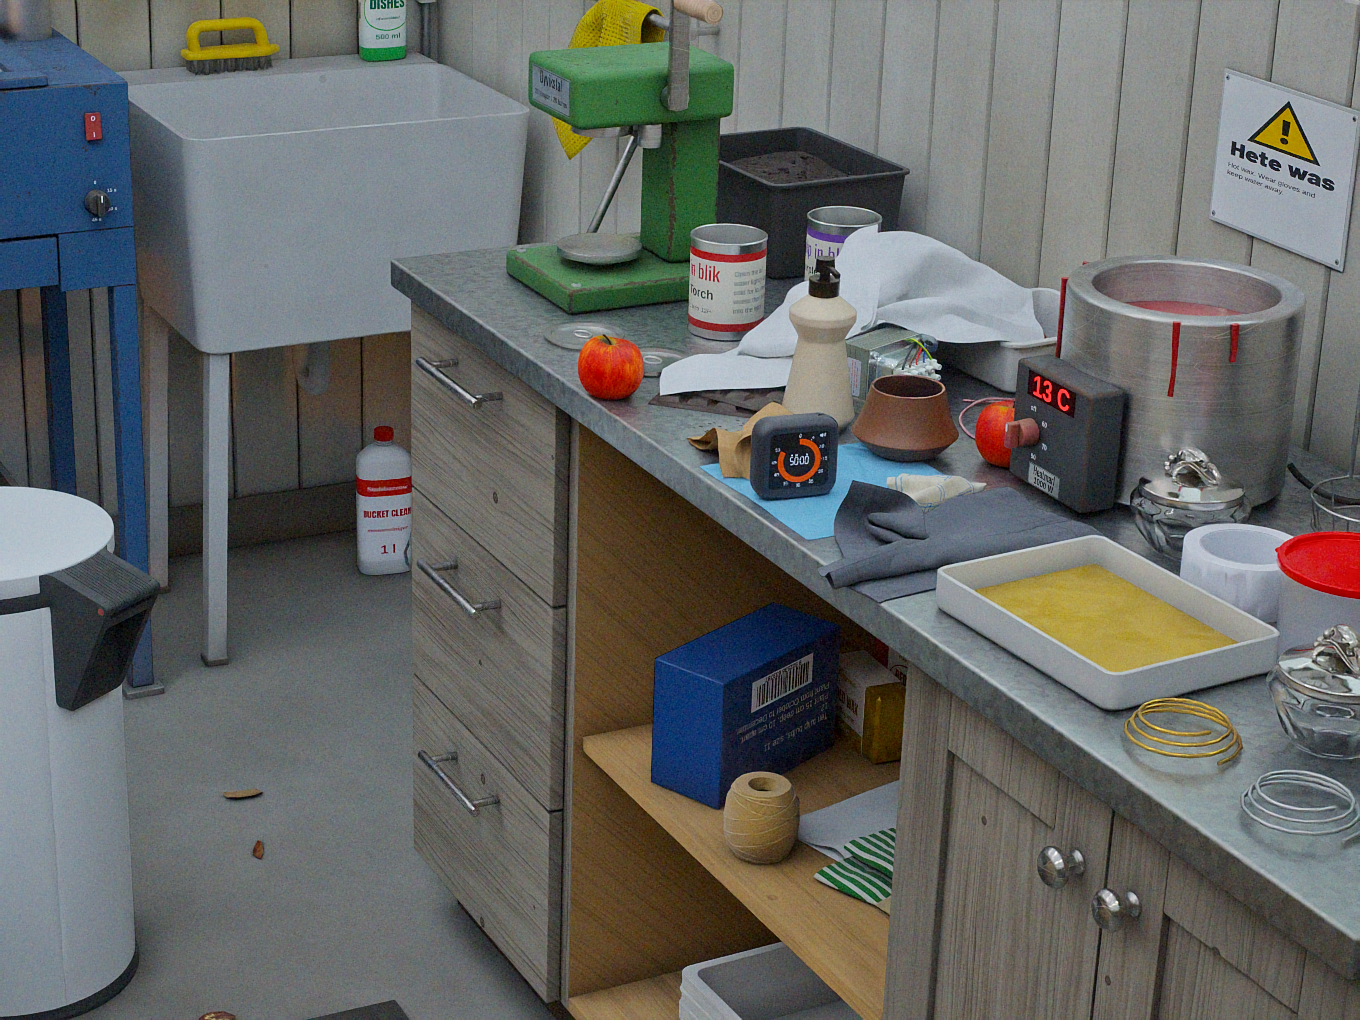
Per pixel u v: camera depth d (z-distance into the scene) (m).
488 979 3.347
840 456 2.574
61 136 3.722
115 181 3.782
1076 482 2.426
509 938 3.204
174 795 3.777
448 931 3.454
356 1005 3.280
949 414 2.564
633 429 2.631
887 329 2.732
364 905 3.508
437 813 3.366
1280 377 2.423
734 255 2.869
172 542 4.581
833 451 2.453
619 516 2.916
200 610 4.385
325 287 4.032
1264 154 2.630
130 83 4.176
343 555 4.626
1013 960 2.199
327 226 3.993
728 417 2.672
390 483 4.490
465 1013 3.272
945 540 2.319
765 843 2.712
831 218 3.030
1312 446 2.635
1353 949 1.753
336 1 4.397
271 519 4.656
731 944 3.204
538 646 2.991
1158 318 2.379
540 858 3.077
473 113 4.277
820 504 2.452
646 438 2.608
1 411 4.366
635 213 3.919
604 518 2.907
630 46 3.048
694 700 2.817
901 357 2.680
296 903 3.507
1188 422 2.404
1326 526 2.446
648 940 3.141
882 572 2.279
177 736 3.951
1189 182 2.750
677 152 3.022
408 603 4.441
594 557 2.919
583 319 2.962
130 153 3.779
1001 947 2.213
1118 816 2.020
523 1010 3.283
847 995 2.518
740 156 3.316
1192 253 2.763
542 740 3.021
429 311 3.072
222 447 4.065
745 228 2.937
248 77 4.246
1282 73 2.595
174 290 4.056
